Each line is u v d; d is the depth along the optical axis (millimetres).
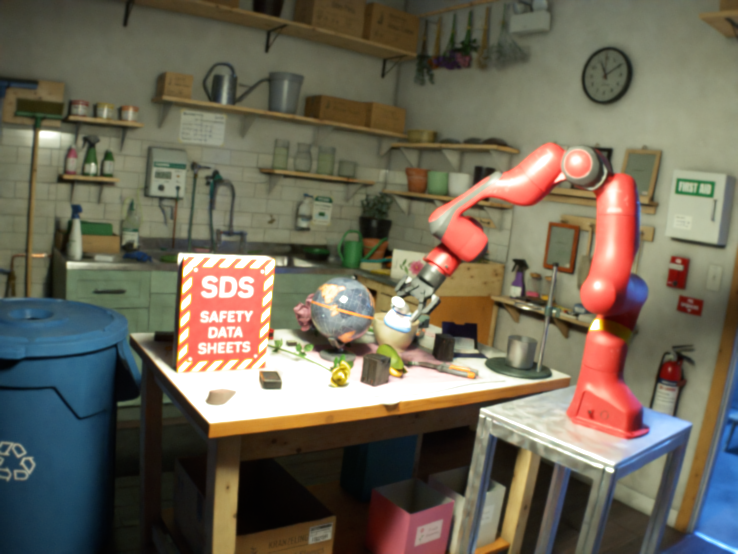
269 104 4000
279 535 1625
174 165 3721
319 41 4179
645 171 2900
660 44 2822
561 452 1372
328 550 1734
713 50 2585
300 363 1756
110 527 2198
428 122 4335
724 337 2557
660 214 2858
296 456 3206
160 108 3711
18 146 3282
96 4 3364
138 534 2275
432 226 1713
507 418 1504
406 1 4545
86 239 3357
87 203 3567
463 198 1673
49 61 3287
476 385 1813
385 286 3722
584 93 3228
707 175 2535
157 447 1947
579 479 3220
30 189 3364
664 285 2839
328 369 1673
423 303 1798
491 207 3675
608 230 1472
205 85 3700
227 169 4026
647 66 2892
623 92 2997
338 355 1916
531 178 1583
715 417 2575
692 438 2680
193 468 1995
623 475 1318
